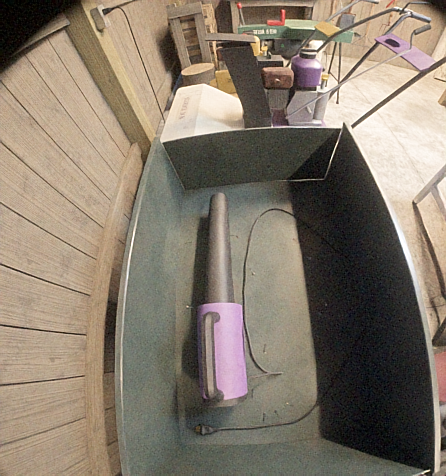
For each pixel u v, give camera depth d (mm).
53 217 602
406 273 401
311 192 825
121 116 936
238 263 738
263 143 653
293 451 479
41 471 359
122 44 808
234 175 800
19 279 459
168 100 1744
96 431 636
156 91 1405
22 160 432
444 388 680
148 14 982
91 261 828
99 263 855
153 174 563
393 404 440
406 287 408
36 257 530
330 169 764
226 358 500
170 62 1623
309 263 724
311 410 565
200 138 609
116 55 653
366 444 441
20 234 462
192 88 894
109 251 921
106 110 833
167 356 585
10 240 426
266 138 632
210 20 1187
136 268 467
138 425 372
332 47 1997
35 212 517
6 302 406
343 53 2063
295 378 607
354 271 679
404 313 418
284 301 687
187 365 635
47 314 563
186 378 622
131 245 447
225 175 795
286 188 836
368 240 563
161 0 1113
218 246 630
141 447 358
